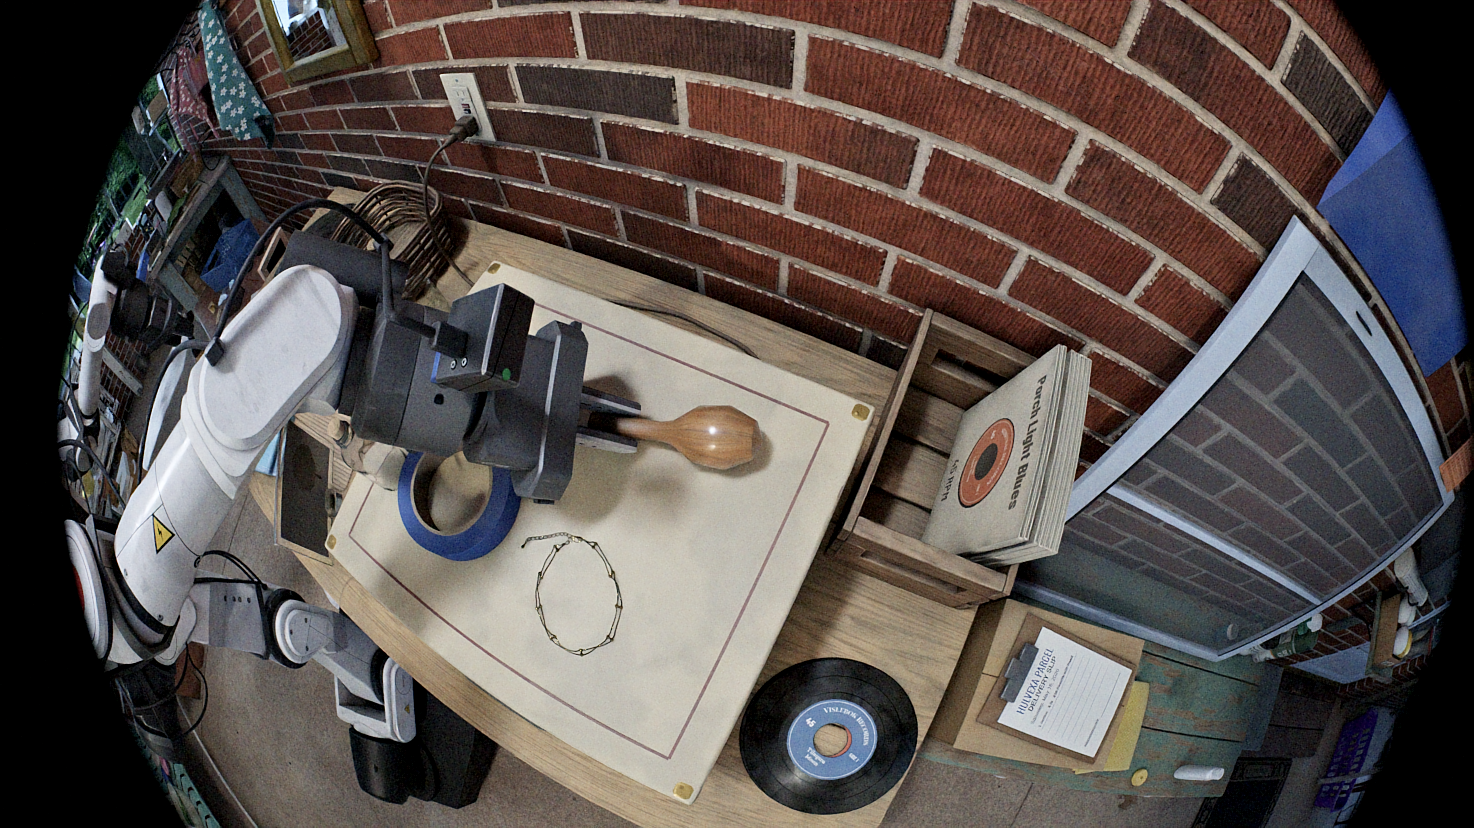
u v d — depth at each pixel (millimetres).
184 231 902
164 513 118
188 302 1060
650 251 667
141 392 1395
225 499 166
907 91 334
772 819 437
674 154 492
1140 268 357
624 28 362
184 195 853
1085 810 971
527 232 737
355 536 375
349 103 558
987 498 447
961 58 288
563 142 527
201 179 946
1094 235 360
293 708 971
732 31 339
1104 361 471
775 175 470
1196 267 317
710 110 425
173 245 827
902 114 355
